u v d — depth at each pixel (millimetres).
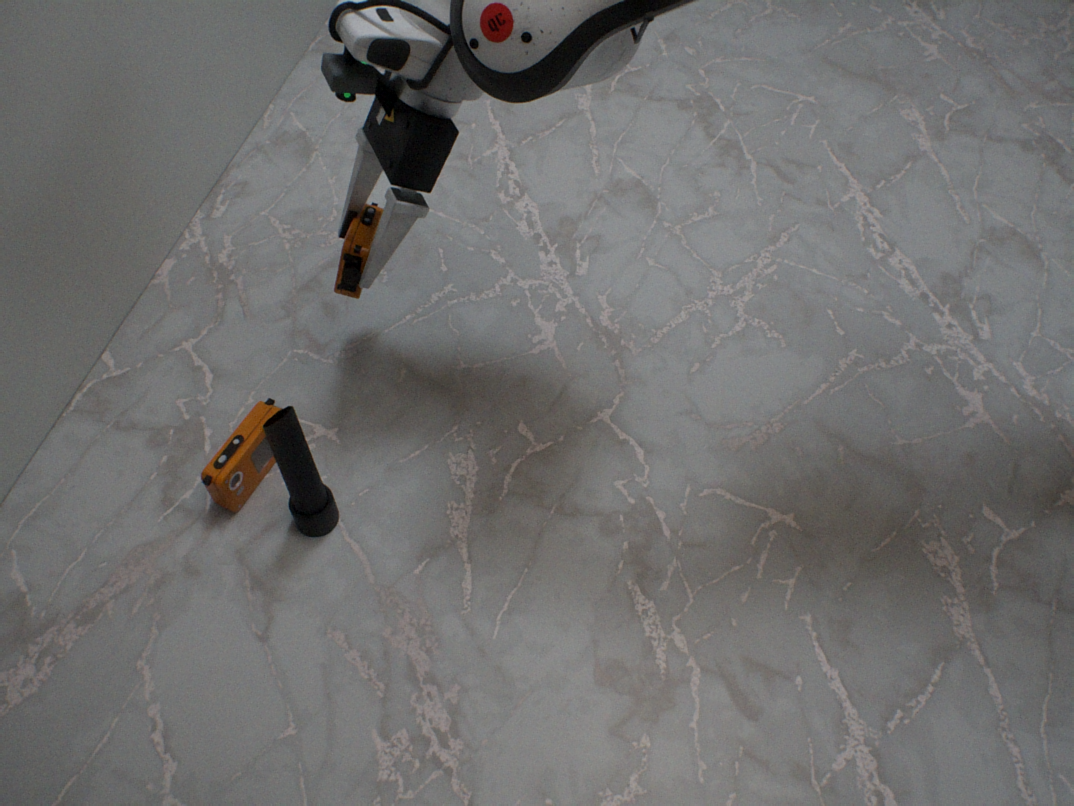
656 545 820
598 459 878
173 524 829
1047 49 1345
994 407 922
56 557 806
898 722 722
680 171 1155
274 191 1123
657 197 1123
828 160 1173
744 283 1030
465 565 806
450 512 839
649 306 1006
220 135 1121
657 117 1227
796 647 761
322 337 973
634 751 707
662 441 892
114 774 692
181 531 824
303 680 739
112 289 954
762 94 1264
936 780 695
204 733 712
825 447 889
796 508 846
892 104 1252
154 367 945
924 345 974
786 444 891
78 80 843
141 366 945
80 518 831
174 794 683
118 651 753
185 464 870
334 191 1124
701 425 905
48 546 813
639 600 786
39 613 773
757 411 916
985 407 922
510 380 938
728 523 835
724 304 1009
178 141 1030
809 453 885
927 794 689
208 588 789
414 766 698
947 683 743
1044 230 1092
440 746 708
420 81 676
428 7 648
